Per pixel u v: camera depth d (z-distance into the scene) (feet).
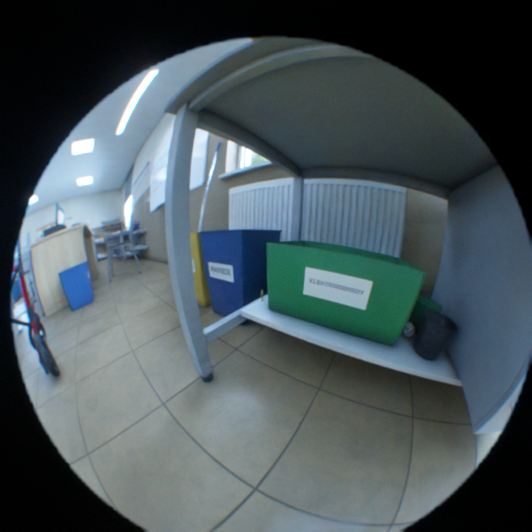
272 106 0.578
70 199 5.483
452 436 0.462
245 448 0.838
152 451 0.611
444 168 0.580
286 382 1.471
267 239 2.207
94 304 2.541
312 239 2.532
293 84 0.338
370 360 1.002
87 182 5.535
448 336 0.685
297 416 1.120
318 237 2.464
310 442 0.891
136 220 8.653
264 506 0.420
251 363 1.694
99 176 6.145
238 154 3.263
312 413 1.140
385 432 0.841
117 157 5.286
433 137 0.326
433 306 1.176
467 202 0.547
